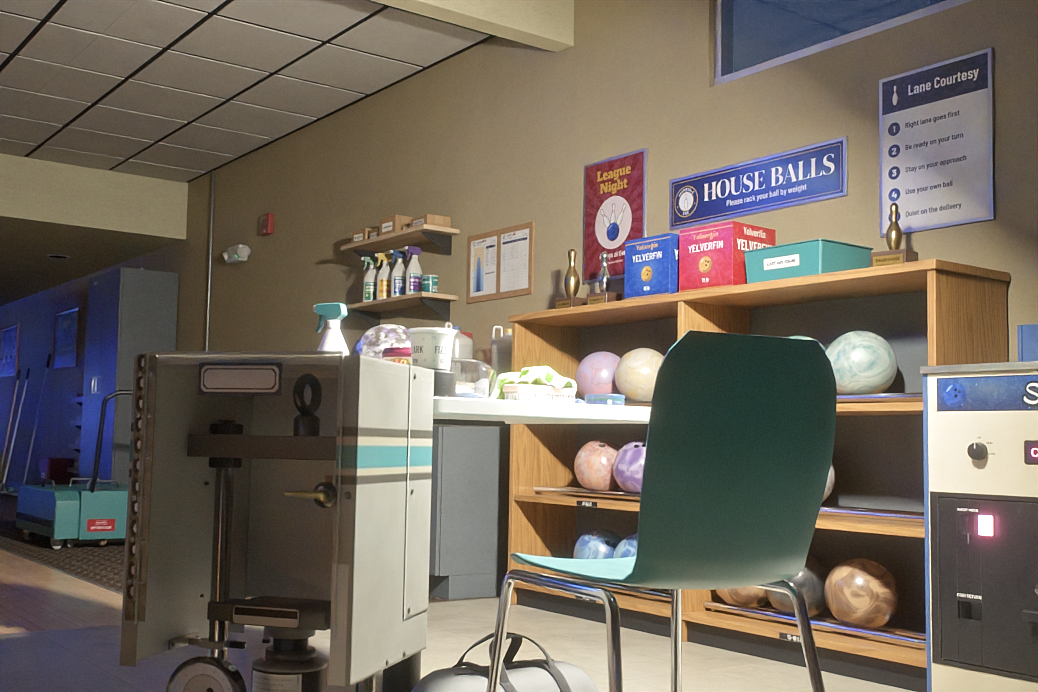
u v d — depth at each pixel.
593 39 4.946
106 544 6.754
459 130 5.777
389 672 2.592
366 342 3.021
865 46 3.784
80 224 8.428
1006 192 3.345
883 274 3.228
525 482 4.652
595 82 4.916
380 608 1.697
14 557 5.957
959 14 3.509
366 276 6.174
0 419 13.590
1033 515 2.621
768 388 1.721
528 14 4.914
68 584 4.930
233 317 8.023
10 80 6.443
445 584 4.715
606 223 4.779
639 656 3.526
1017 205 3.315
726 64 4.367
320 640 3.680
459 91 5.799
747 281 3.718
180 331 8.864
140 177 8.709
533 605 4.502
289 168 7.415
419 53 5.813
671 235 4.037
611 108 4.818
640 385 4.181
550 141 5.150
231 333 8.034
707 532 1.711
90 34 5.666
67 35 5.690
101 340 8.976
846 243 3.538
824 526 3.360
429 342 2.124
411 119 6.176
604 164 4.813
